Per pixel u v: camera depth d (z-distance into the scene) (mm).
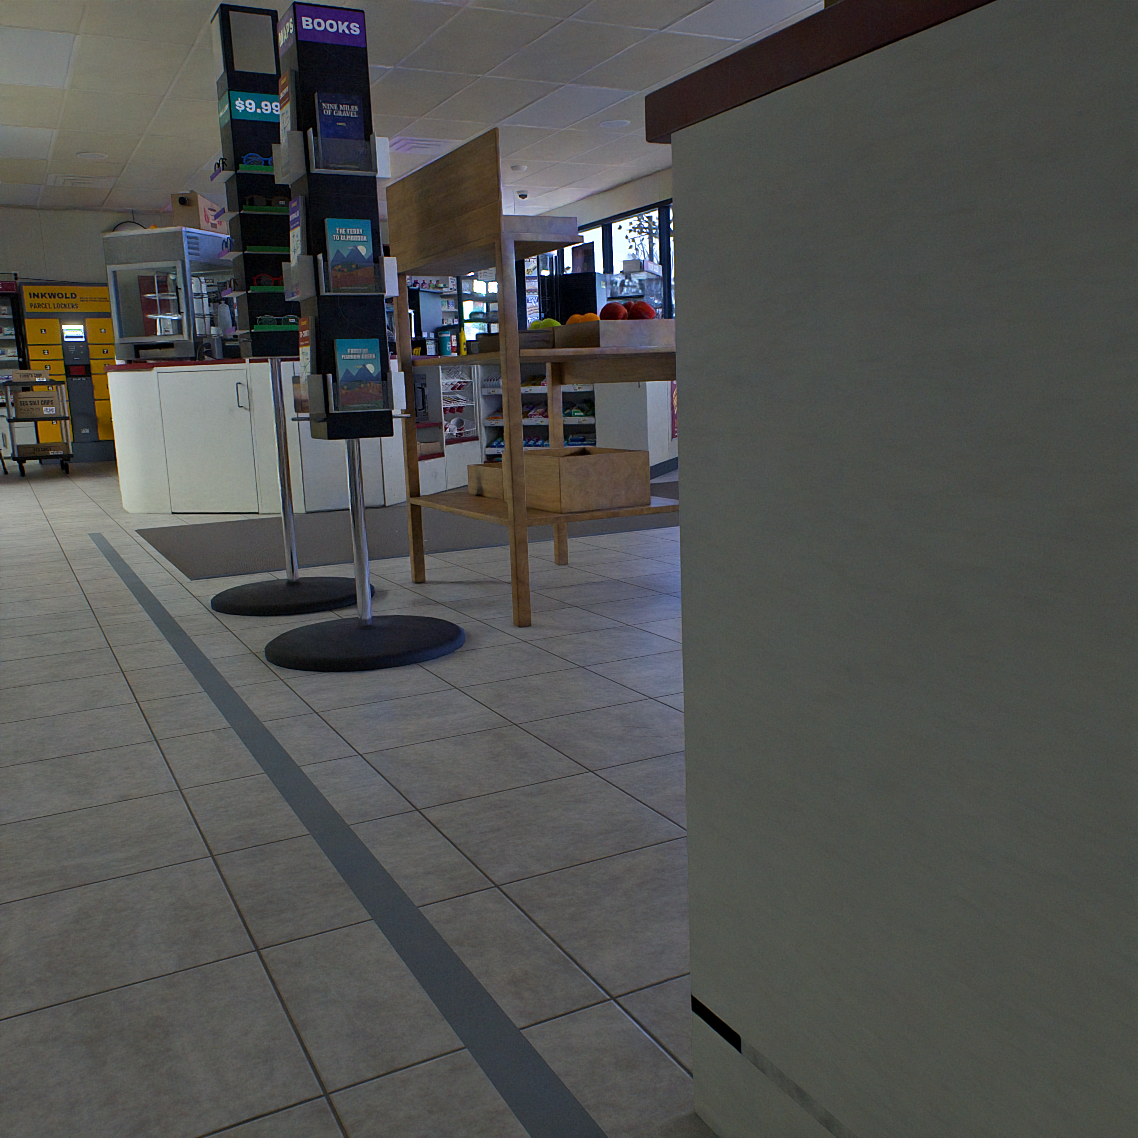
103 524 5994
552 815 1729
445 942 1350
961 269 639
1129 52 537
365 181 2676
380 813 1766
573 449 3563
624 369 3571
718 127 828
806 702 809
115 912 1469
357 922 1410
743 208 811
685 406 907
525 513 3025
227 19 3233
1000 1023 677
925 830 715
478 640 2930
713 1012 975
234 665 2768
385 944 1352
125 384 6353
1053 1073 646
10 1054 1165
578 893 1464
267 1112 1051
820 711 796
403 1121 1029
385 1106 1051
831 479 757
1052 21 571
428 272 3628
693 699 946
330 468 6146
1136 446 554
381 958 1319
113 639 3125
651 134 909
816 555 780
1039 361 599
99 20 6053
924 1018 736
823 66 722
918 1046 745
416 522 3791
